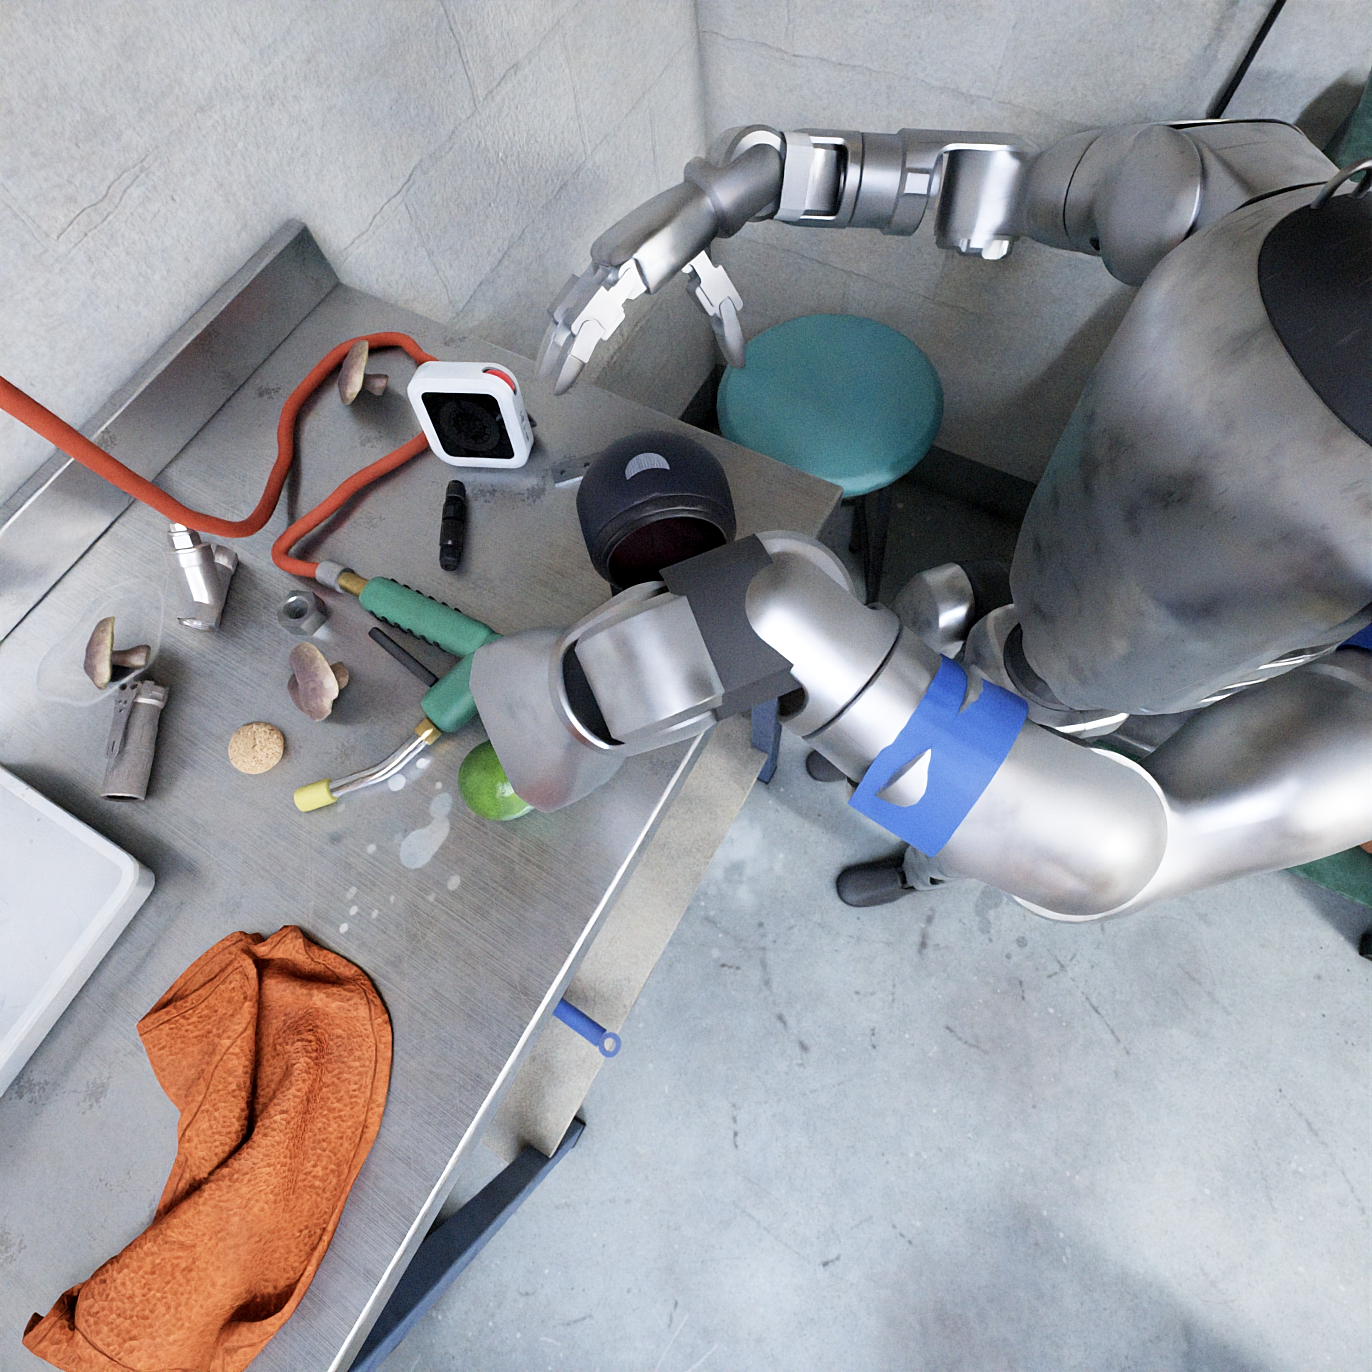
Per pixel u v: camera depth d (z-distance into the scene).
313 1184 0.408
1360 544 0.283
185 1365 0.381
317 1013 0.440
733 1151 1.164
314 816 0.491
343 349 0.637
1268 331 0.305
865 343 0.962
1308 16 0.713
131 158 0.517
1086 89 0.853
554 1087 1.024
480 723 0.506
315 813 0.492
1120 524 0.383
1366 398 0.279
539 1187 1.169
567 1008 0.996
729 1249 1.117
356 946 0.457
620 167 1.005
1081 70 0.840
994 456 1.415
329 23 0.593
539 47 0.791
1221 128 0.352
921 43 0.899
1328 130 0.776
